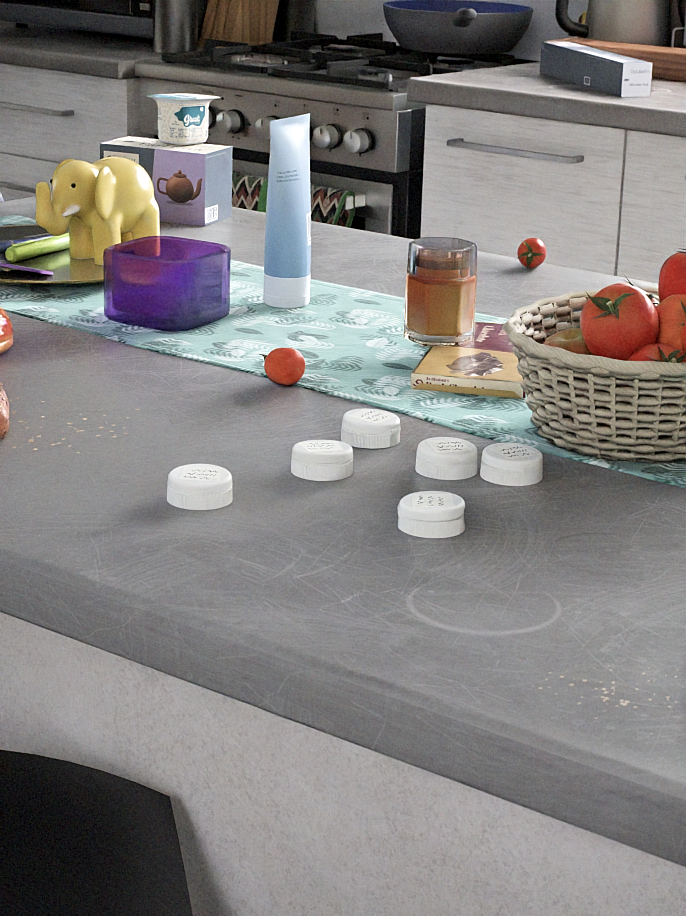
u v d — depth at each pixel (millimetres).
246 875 1534
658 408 1344
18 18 4132
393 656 1047
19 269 1888
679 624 1101
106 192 1888
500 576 1164
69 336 1673
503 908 1379
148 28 3909
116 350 1634
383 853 1438
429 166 3308
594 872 1322
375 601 1121
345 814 1454
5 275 1861
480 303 1836
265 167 3544
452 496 1244
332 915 1485
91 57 3725
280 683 1052
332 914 1485
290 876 1504
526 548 1211
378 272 1951
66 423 1432
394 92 3365
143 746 1576
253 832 1519
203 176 2132
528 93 3134
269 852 1512
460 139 3247
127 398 1499
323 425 1447
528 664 1042
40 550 1183
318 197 3403
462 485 1324
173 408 1477
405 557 1190
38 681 1639
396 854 1431
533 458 1330
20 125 3912
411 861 1423
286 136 1751
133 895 1451
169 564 1167
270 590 1132
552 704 995
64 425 1427
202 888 1569
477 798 1372
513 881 1368
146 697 1561
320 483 1319
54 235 1895
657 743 956
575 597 1136
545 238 3197
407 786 1410
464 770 986
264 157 3601
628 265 3112
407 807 1414
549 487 1325
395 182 3429
